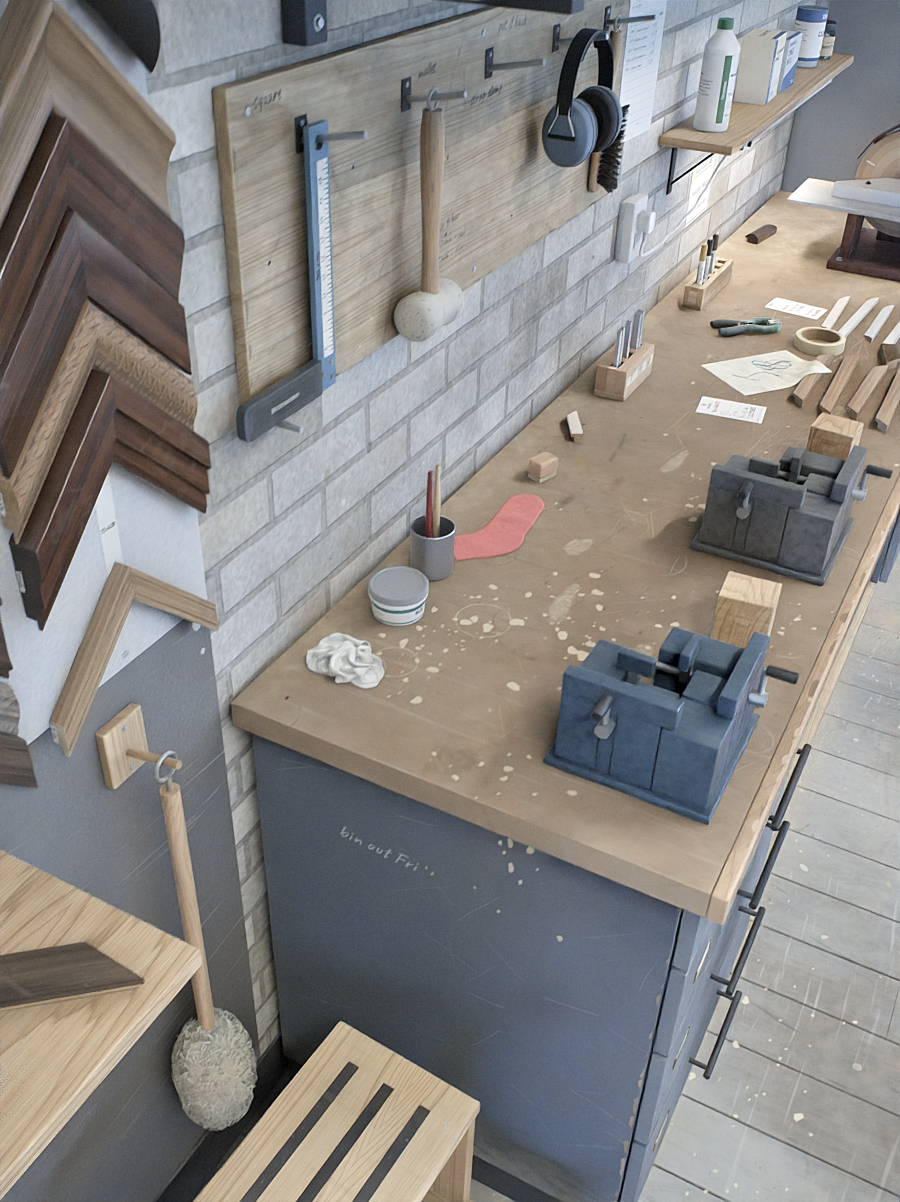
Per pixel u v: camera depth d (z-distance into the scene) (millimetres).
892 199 2681
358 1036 1530
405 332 1487
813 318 2524
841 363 2298
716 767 1267
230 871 1597
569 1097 1570
